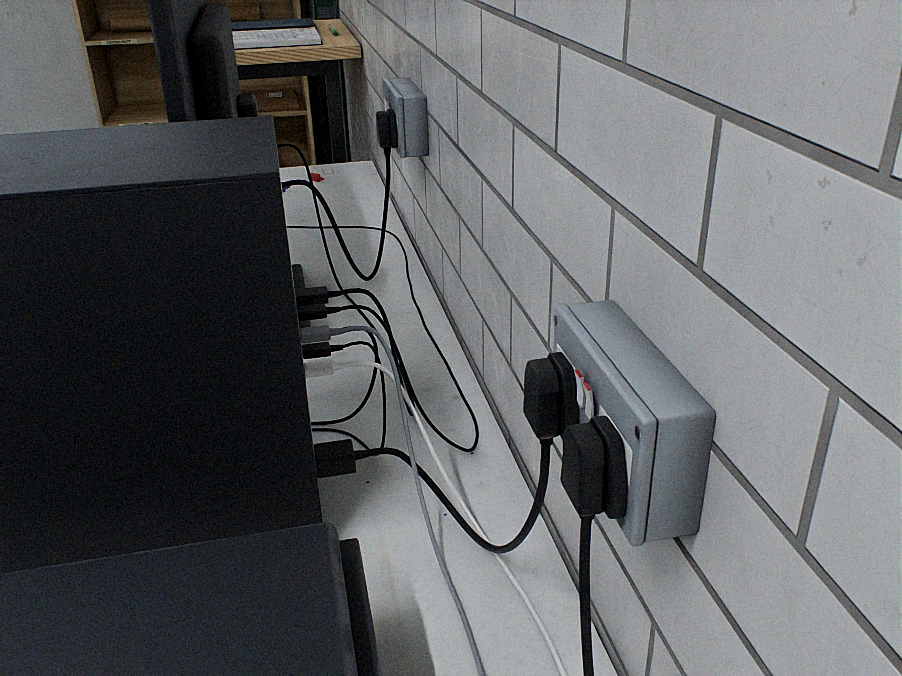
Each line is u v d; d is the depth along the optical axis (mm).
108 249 583
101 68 3641
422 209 1296
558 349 551
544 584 710
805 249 342
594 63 540
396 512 798
